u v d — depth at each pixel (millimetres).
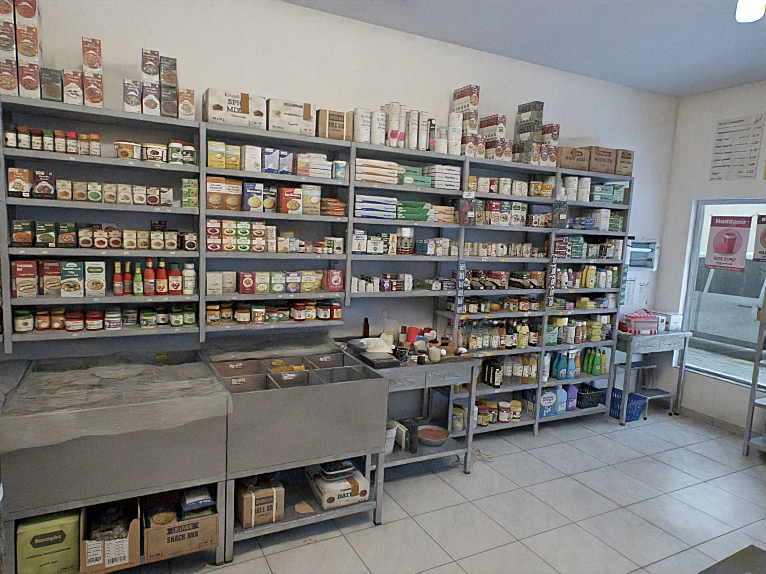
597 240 4955
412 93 3879
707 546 3026
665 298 5388
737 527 3246
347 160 3715
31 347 2996
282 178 3202
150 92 2829
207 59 3212
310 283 3387
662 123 5171
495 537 2989
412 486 3519
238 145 3361
